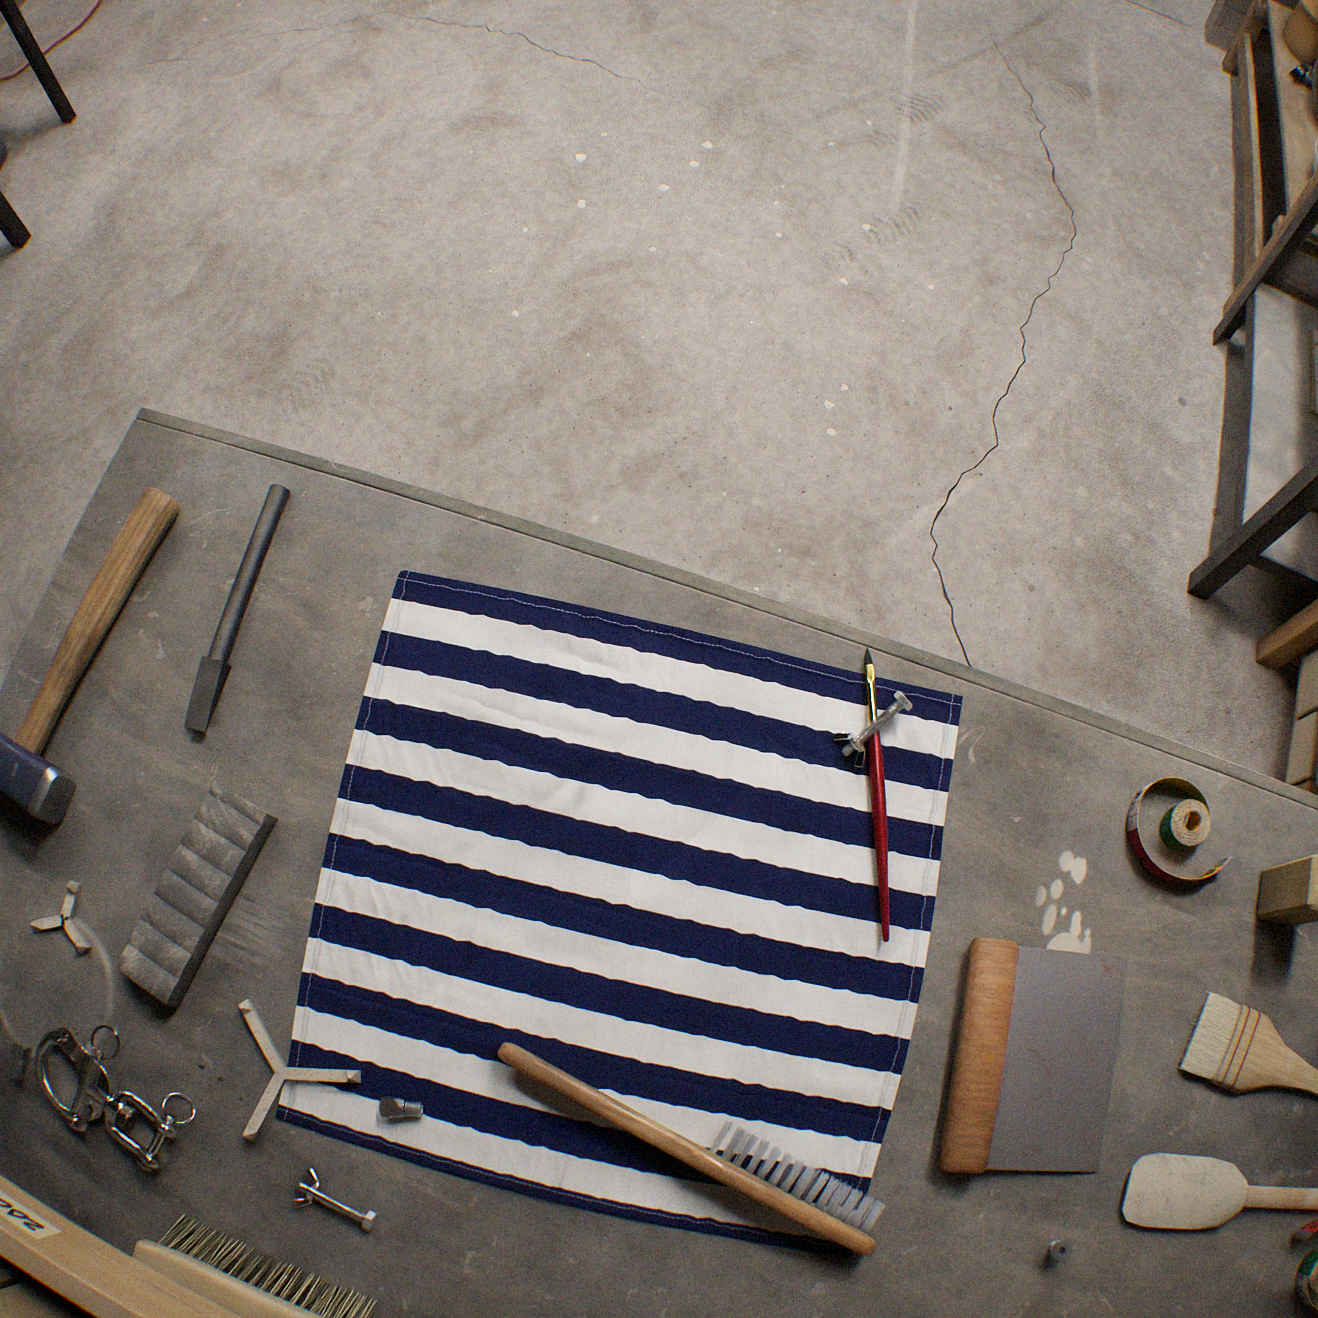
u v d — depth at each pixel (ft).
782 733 2.334
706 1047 2.142
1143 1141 2.063
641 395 5.938
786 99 6.678
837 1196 1.988
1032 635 5.529
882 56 6.851
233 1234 2.007
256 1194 2.037
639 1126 2.020
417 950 2.199
